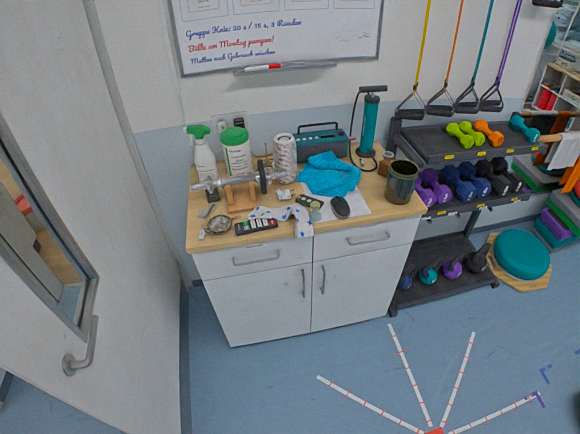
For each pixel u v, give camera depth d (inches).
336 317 63.96
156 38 39.73
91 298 30.40
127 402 32.55
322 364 64.12
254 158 55.96
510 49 50.71
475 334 66.86
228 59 43.99
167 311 56.75
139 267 46.83
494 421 52.39
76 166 31.22
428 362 63.11
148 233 53.84
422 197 56.27
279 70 44.42
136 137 49.34
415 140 53.40
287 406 57.91
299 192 48.92
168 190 57.97
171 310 59.38
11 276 18.73
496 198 59.17
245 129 48.79
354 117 55.71
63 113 28.77
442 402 56.62
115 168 42.60
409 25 45.51
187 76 44.18
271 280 50.48
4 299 17.55
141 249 49.06
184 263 72.50
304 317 61.12
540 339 63.95
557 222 78.17
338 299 59.02
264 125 53.30
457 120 60.37
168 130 49.95
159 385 44.14
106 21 36.08
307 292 55.07
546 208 82.47
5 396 54.71
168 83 44.71
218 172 50.94
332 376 62.16
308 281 52.80
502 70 49.89
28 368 18.32
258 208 45.45
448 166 61.47
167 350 51.91
